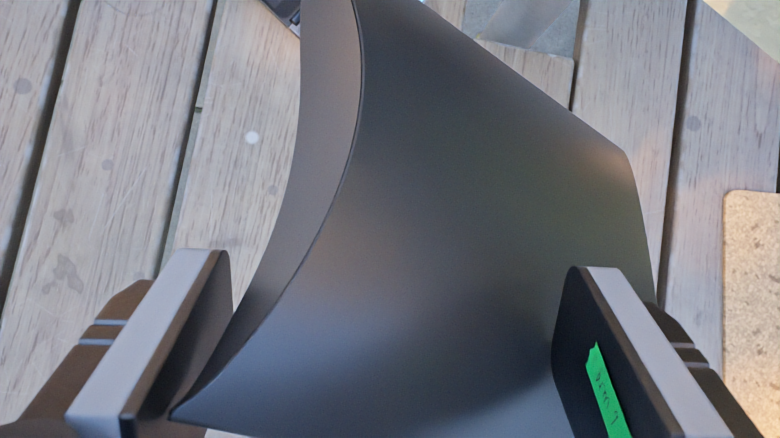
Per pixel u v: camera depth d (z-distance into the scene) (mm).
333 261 81
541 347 102
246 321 79
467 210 100
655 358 73
